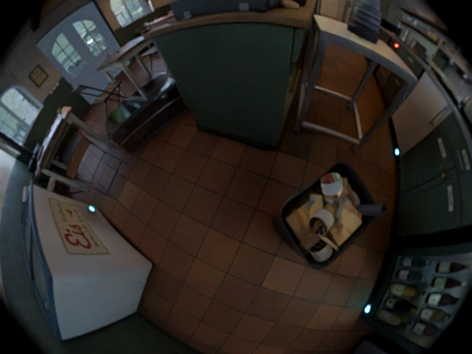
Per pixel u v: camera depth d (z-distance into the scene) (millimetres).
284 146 1115
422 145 498
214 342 658
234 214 996
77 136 1839
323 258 427
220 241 946
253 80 576
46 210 429
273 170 1063
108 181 1269
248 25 332
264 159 1101
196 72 637
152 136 1356
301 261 823
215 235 964
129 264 698
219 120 995
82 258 429
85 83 1833
